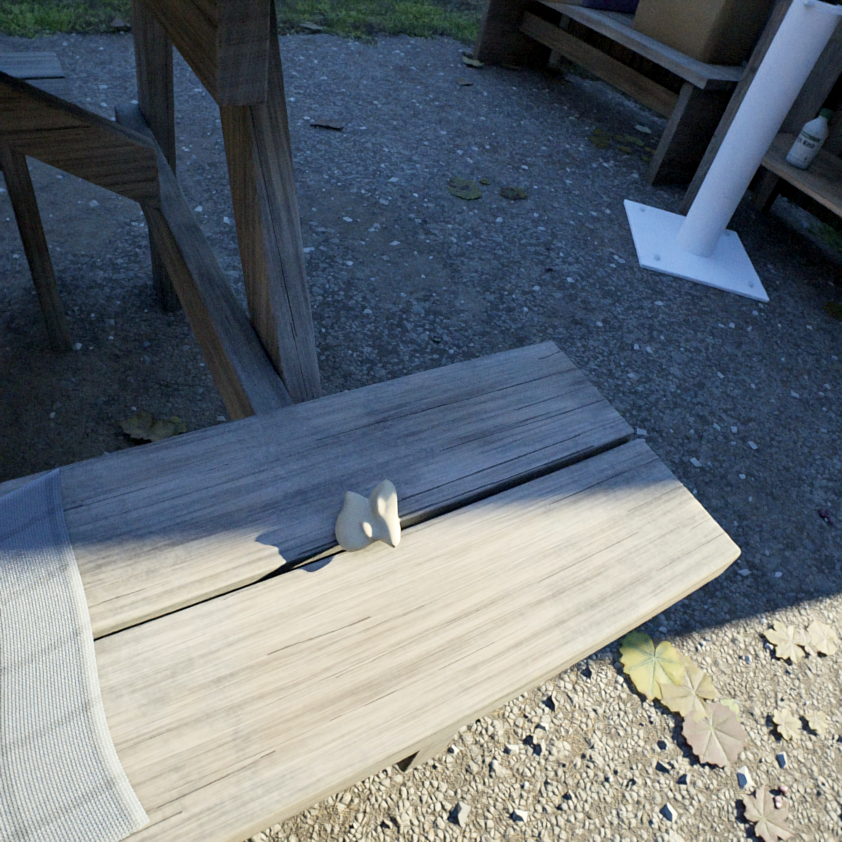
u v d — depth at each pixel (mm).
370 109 2088
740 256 1832
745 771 790
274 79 499
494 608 420
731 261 1794
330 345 1219
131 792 303
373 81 2294
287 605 394
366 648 385
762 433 1290
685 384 1351
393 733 352
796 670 913
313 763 332
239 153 535
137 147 650
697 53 1900
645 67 2477
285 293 560
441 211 1667
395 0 3280
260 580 415
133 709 332
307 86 2145
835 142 1933
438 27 3038
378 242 1503
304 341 583
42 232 923
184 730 331
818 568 1062
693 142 2037
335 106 2054
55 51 2019
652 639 910
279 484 456
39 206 1370
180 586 388
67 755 308
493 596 426
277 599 395
